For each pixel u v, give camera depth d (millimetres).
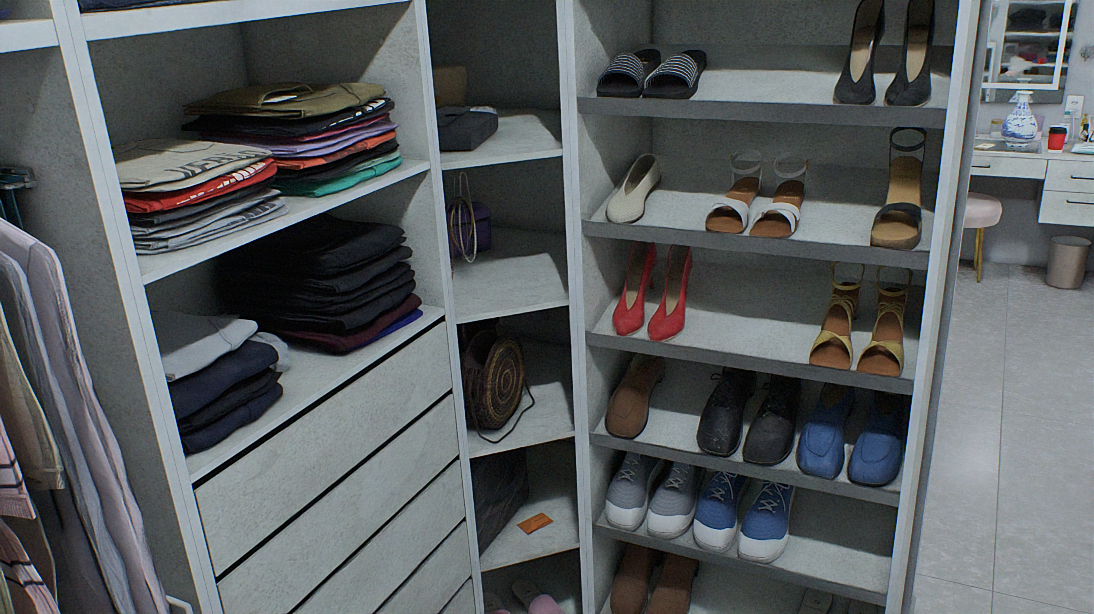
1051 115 4863
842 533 2099
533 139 1971
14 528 1151
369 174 1621
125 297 1164
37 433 1044
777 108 1643
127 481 1174
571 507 2397
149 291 1728
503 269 2201
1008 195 5091
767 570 2034
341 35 1741
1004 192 5095
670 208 1939
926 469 2265
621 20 1967
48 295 1066
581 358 2041
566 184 1893
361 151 1638
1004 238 5202
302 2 1385
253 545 1444
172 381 1377
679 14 2099
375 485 1733
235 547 1407
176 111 1729
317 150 1520
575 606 2515
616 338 1982
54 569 1153
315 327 1706
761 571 2045
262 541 1521
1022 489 3128
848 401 2015
